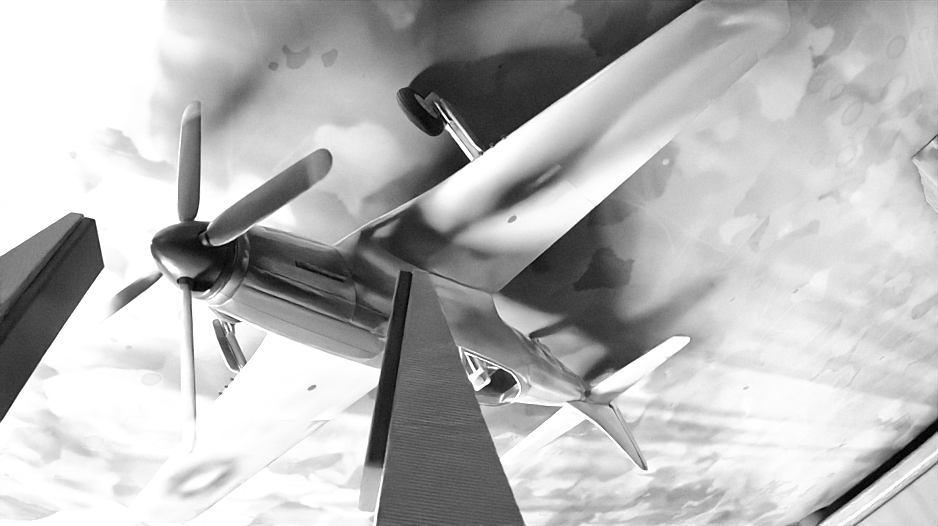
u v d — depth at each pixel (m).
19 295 0.072
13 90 0.085
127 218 0.105
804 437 0.264
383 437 0.067
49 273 0.076
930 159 0.147
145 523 0.171
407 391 0.071
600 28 0.105
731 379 0.204
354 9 0.093
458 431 0.067
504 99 0.110
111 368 0.128
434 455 0.064
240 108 0.098
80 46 0.084
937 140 0.148
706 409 0.214
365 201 0.117
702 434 0.227
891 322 0.214
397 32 0.097
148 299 0.118
